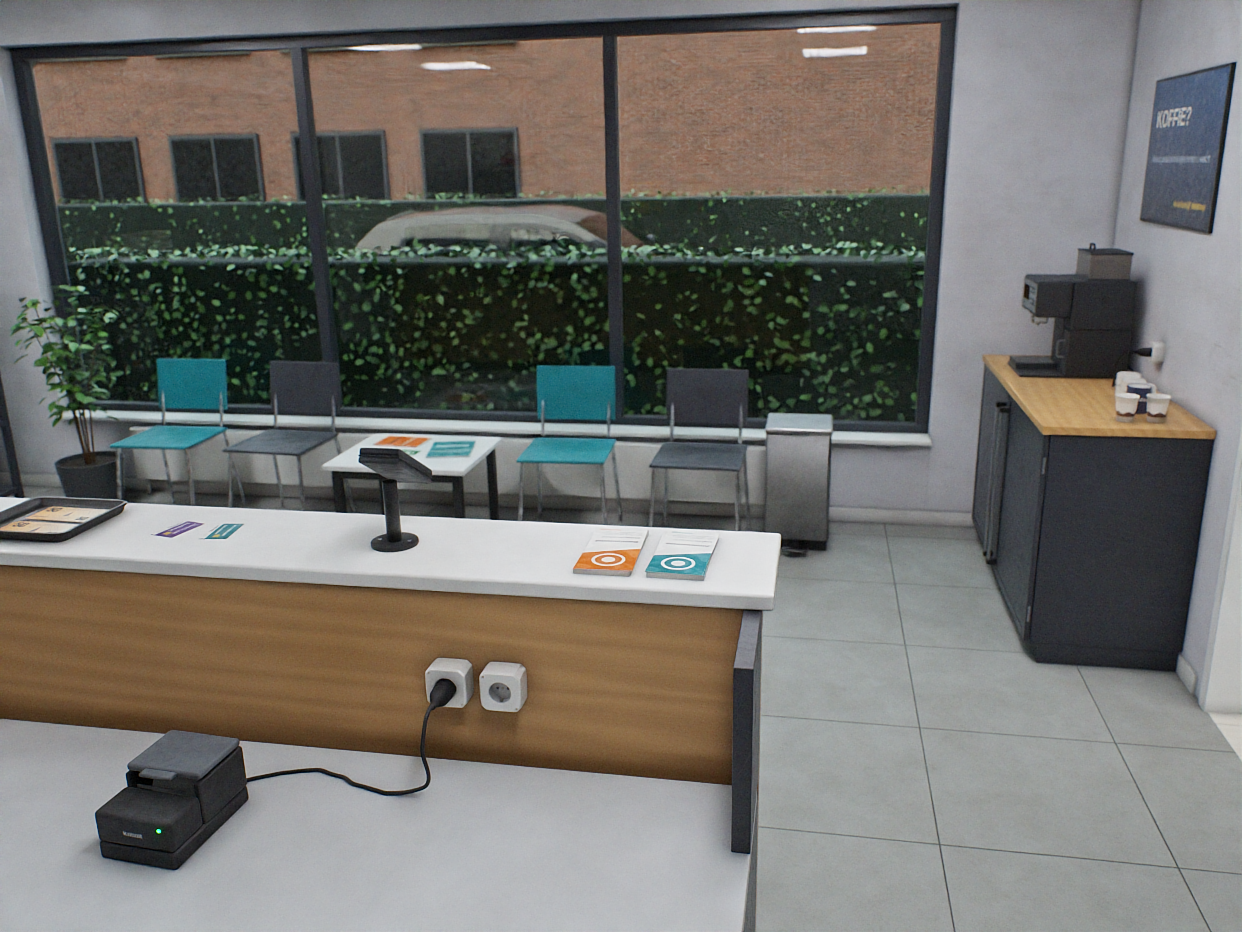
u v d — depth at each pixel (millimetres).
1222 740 3201
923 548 4830
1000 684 3567
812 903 2528
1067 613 3640
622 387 5369
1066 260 4687
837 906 2517
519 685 1757
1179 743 3189
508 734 1837
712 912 1450
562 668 1778
